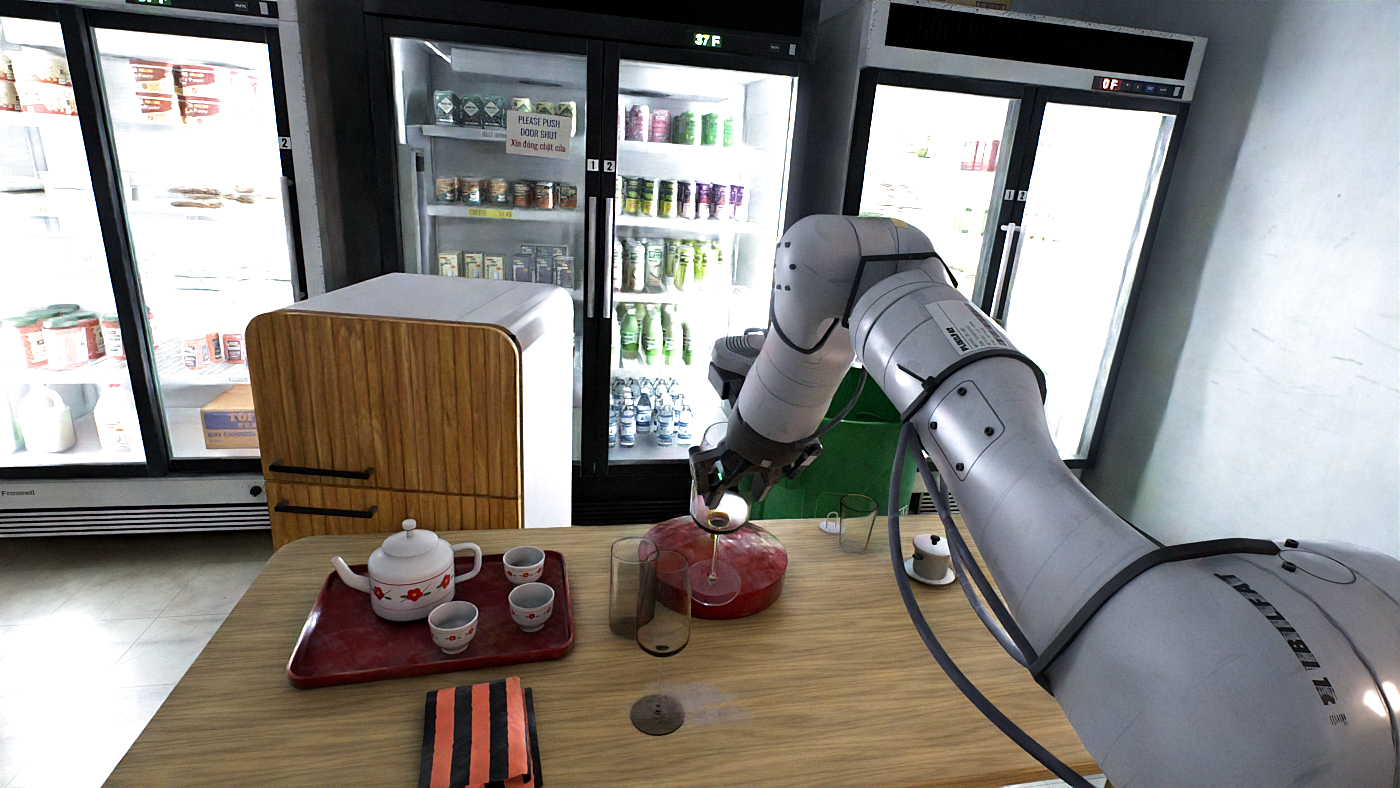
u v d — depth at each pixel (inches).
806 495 80.05
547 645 39.74
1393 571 8.67
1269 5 93.49
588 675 37.93
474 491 57.18
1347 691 7.27
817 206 106.86
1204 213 102.80
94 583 87.67
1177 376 107.14
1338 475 84.71
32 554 92.59
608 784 31.39
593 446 100.39
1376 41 81.07
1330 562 8.71
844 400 99.23
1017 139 97.17
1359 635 7.71
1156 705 8.18
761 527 50.93
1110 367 112.72
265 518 97.28
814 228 17.19
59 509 91.72
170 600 85.54
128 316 85.15
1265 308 93.72
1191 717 7.80
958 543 11.51
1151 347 111.94
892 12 88.67
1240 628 7.70
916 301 14.62
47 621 80.43
